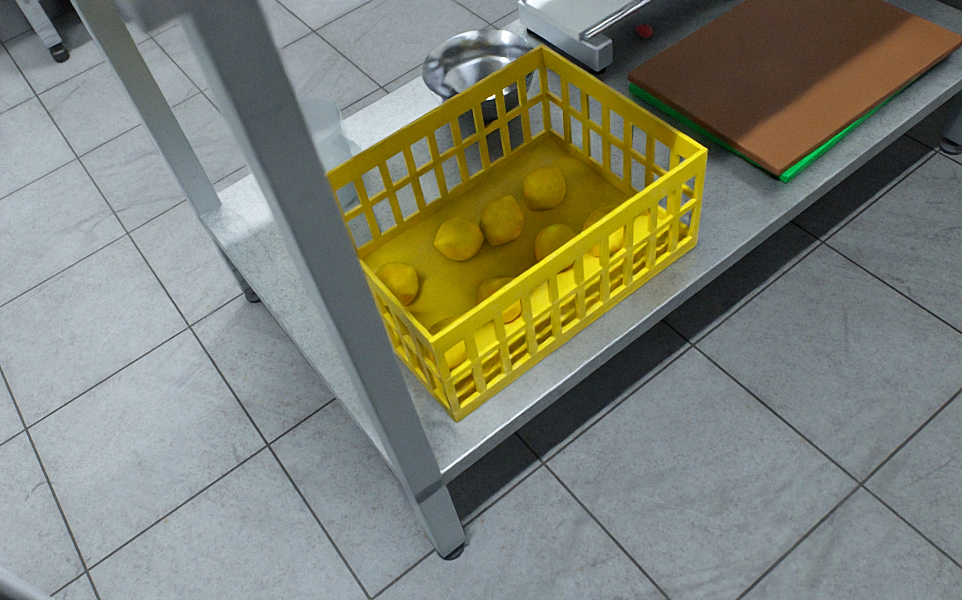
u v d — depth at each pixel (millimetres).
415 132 1056
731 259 1071
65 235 1603
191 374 1350
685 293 1045
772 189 1118
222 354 1367
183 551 1159
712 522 1080
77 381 1374
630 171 1105
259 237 1199
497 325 889
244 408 1294
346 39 1882
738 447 1139
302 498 1184
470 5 1897
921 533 1034
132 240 1567
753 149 1128
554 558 1080
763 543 1054
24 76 1974
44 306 1492
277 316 1102
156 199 1631
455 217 1089
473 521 1126
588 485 1135
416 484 903
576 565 1070
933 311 1229
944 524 1037
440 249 1084
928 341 1199
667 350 1252
